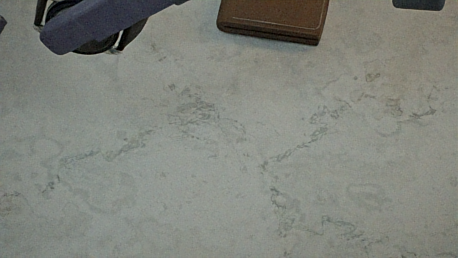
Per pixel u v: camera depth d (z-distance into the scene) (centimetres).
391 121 93.6
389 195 89.3
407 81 96.2
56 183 89.5
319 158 91.3
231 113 93.9
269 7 98.6
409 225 87.6
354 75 96.5
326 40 98.8
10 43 98.1
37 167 90.4
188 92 95.2
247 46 98.3
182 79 96.0
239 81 95.9
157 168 90.5
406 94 95.4
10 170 90.2
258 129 93.0
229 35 99.0
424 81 96.2
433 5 51.1
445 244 86.7
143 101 94.5
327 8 100.1
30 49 97.7
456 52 98.2
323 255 85.9
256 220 87.7
